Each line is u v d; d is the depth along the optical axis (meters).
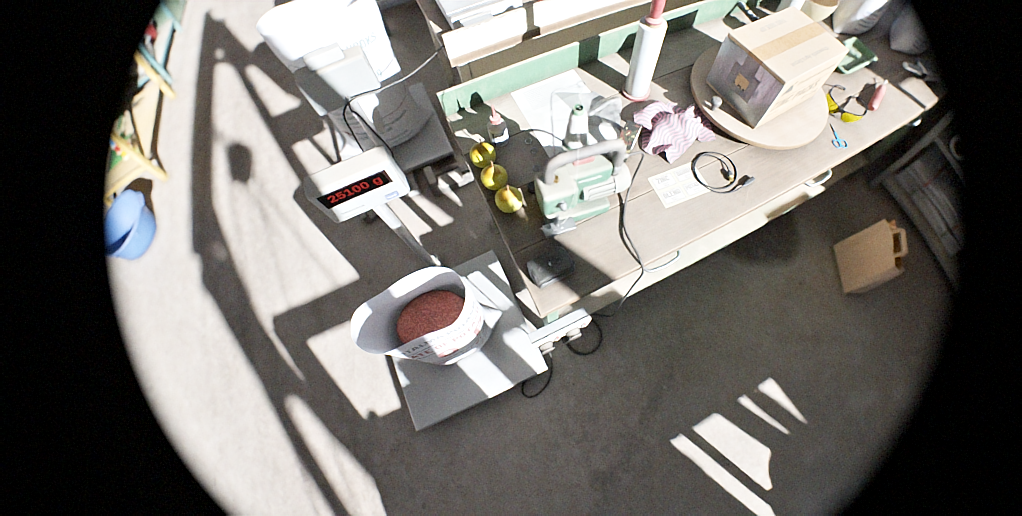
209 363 1.697
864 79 1.224
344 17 1.370
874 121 1.139
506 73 1.162
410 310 1.300
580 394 1.603
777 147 1.057
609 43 1.247
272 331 1.767
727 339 1.672
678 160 1.096
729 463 1.446
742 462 1.443
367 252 1.936
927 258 1.771
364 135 1.885
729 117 1.101
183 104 2.534
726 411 1.538
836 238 1.856
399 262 1.905
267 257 1.945
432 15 1.440
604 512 1.395
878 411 1.470
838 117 1.149
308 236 1.991
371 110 1.776
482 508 1.419
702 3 1.266
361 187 1.070
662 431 1.520
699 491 1.407
